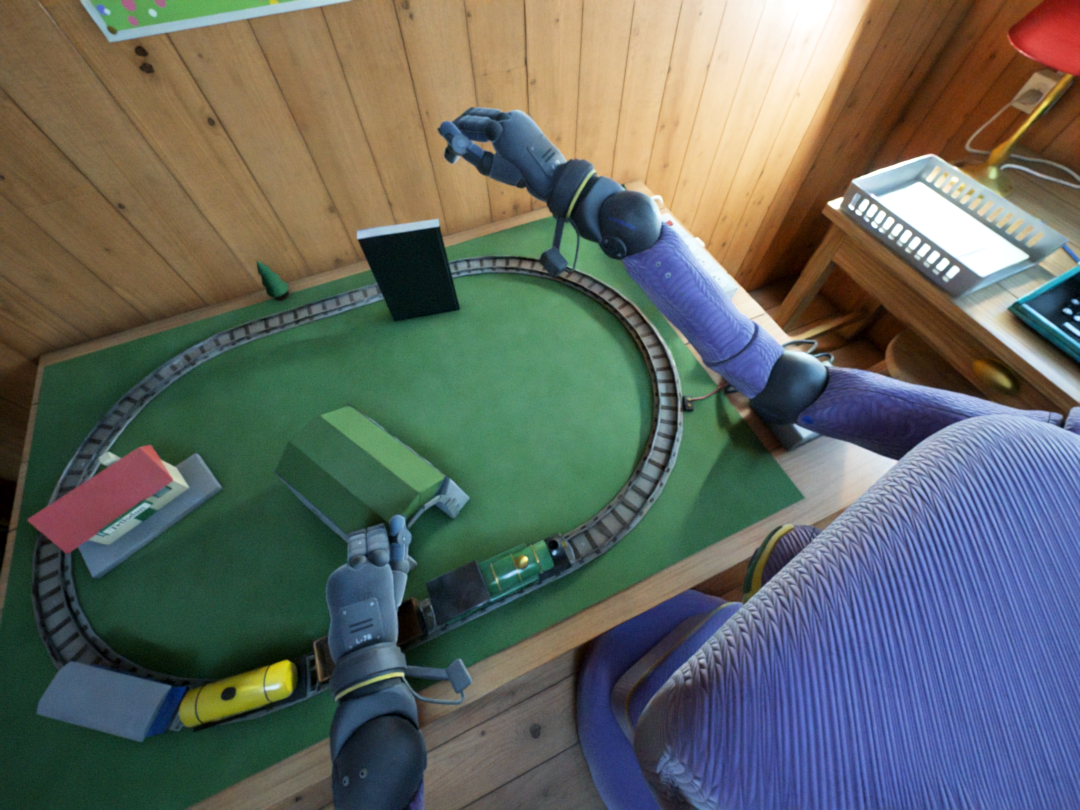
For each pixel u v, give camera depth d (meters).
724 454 0.764
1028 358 0.826
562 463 0.760
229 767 0.554
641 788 0.950
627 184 1.167
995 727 0.223
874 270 1.061
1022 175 1.117
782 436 0.757
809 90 1.182
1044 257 0.922
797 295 1.306
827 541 0.321
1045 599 0.255
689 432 0.787
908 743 0.224
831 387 0.505
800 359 0.523
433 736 1.148
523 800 1.081
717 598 1.172
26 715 0.585
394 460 0.614
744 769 0.233
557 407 0.817
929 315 0.984
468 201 1.026
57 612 0.645
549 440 0.782
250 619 0.641
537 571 0.595
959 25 1.217
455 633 0.628
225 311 0.953
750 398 0.561
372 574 0.426
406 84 0.791
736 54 1.010
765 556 0.387
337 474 0.593
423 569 0.673
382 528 0.472
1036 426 0.334
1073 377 0.803
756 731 0.239
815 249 1.876
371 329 0.919
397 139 0.857
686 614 1.122
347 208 0.924
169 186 0.766
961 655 0.244
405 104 0.816
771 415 0.542
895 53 1.202
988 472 0.310
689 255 0.476
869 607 0.266
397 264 0.811
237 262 0.918
